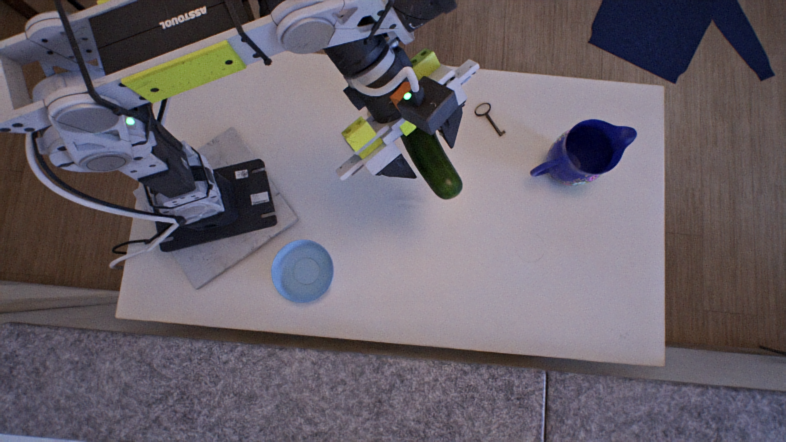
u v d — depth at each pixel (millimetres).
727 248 1543
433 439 679
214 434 674
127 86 313
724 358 1222
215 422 677
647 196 804
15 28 1617
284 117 814
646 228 795
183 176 524
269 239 770
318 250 763
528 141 815
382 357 699
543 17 1661
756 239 1549
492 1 1667
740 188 1576
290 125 812
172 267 770
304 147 806
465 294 772
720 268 1532
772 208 1567
